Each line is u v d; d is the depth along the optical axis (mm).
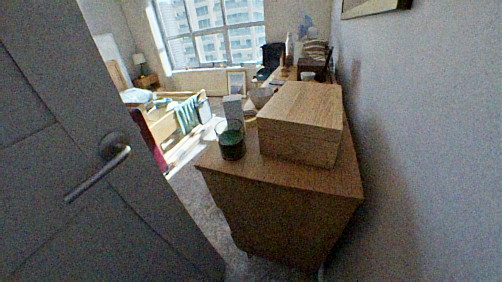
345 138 487
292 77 1057
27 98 167
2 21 130
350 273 407
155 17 2791
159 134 1684
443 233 150
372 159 403
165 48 3159
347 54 841
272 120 386
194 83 3335
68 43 198
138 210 352
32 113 174
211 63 3088
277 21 2220
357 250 396
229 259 919
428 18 202
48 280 191
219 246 987
